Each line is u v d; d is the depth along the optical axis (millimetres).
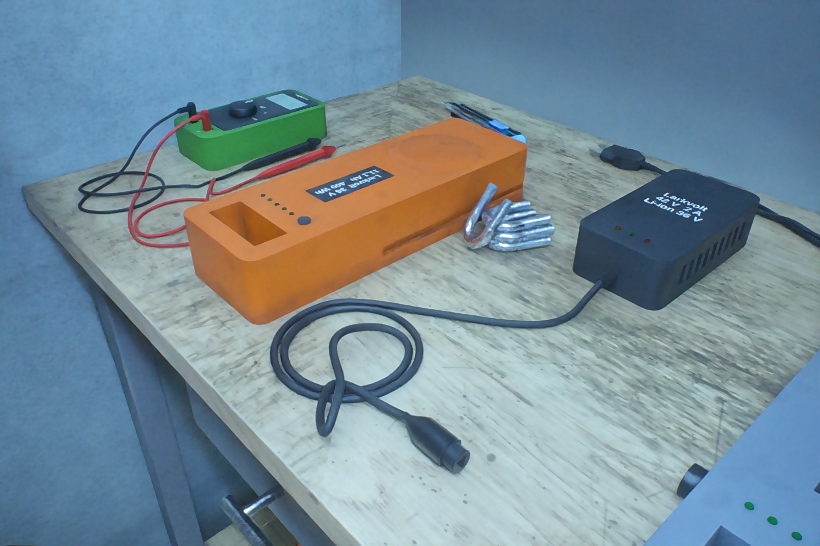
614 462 418
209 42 854
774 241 643
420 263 606
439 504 391
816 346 513
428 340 516
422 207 601
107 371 953
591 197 716
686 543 304
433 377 481
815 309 553
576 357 500
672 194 618
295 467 413
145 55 806
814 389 388
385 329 511
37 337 861
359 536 373
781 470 339
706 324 535
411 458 420
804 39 646
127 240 636
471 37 957
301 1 919
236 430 466
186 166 773
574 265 593
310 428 440
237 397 463
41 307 848
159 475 947
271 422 444
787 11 648
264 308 523
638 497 396
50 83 748
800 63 657
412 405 458
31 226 799
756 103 701
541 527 379
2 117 730
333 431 438
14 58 715
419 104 950
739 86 707
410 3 1022
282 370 478
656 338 520
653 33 756
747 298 565
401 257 610
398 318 530
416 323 533
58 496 984
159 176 751
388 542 370
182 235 644
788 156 697
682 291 567
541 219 622
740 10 679
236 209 576
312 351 504
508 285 578
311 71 977
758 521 314
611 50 802
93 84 780
